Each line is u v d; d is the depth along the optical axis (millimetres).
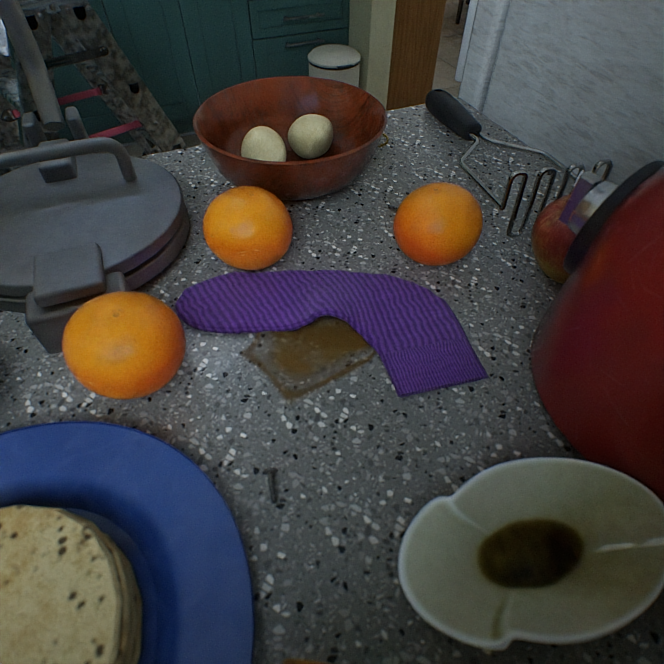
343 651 198
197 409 276
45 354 304
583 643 201
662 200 195
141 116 1596
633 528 214
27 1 1333
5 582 189
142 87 1545
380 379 291
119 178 366
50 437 247
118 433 248
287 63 2291
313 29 2221
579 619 188
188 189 434
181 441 263
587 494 225
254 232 316
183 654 186
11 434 248
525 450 260
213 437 264
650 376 196
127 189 356
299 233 390
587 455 241
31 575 191
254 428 268
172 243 343
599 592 198
